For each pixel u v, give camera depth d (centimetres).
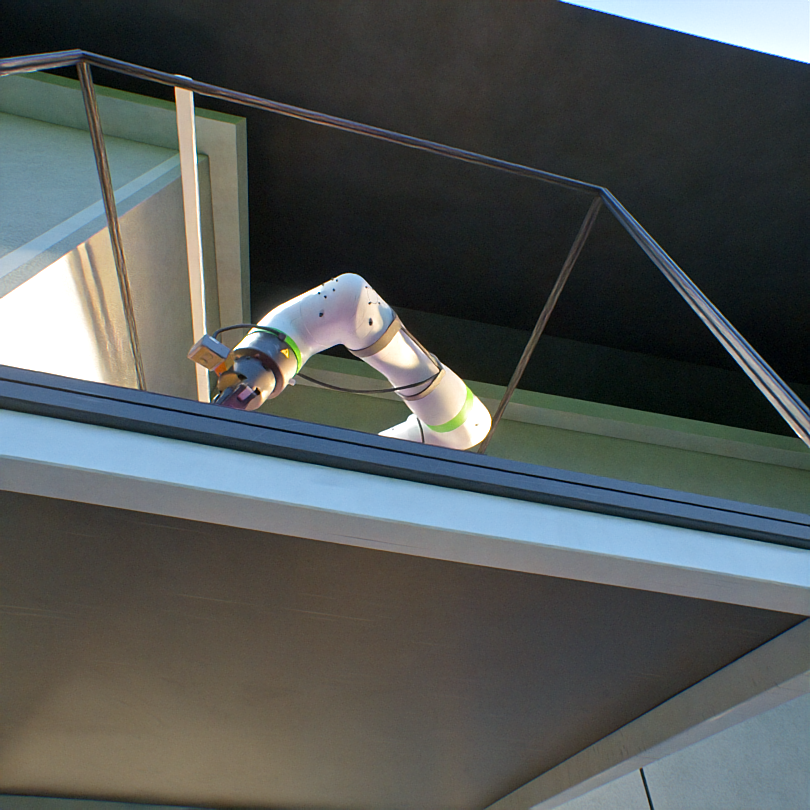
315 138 288.9
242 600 49.2
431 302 485.3
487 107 250.3
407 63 232.3
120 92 219.1
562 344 524.8
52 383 33.6
